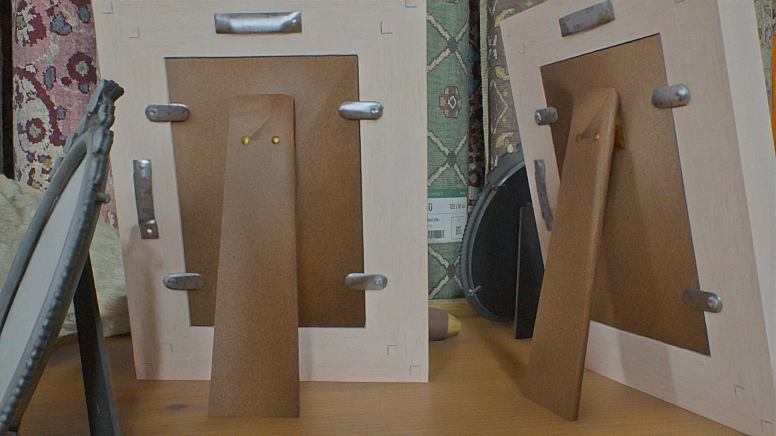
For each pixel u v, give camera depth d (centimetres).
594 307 42.8
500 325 58.9
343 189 39.7
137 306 42.2
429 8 72.8
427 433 33.9
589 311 35.7
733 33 29.6
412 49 37.6
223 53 38.2
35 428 34.9
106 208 66.2
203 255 41.1
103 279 45.6
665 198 34.9
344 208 40.0
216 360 36.8
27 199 46.1
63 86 69.8
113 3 37.8
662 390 38.6
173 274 41.4
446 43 73.9
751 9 29.9
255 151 38.0
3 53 79.6
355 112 38.5
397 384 42.0
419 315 41.3
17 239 44.0
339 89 38.3
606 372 43.2
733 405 33.8
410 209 39.8
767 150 30.5
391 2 37.0
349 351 42.2
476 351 50.0
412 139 38.8
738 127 29.9
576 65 39.0
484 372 44.5
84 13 70.8
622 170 37.4
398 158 39.1
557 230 38.9
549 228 45.3
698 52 30.8
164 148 39.7
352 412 37.0
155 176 40.1
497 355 48.8
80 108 70.6
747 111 30.1
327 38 37.7
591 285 35.7
